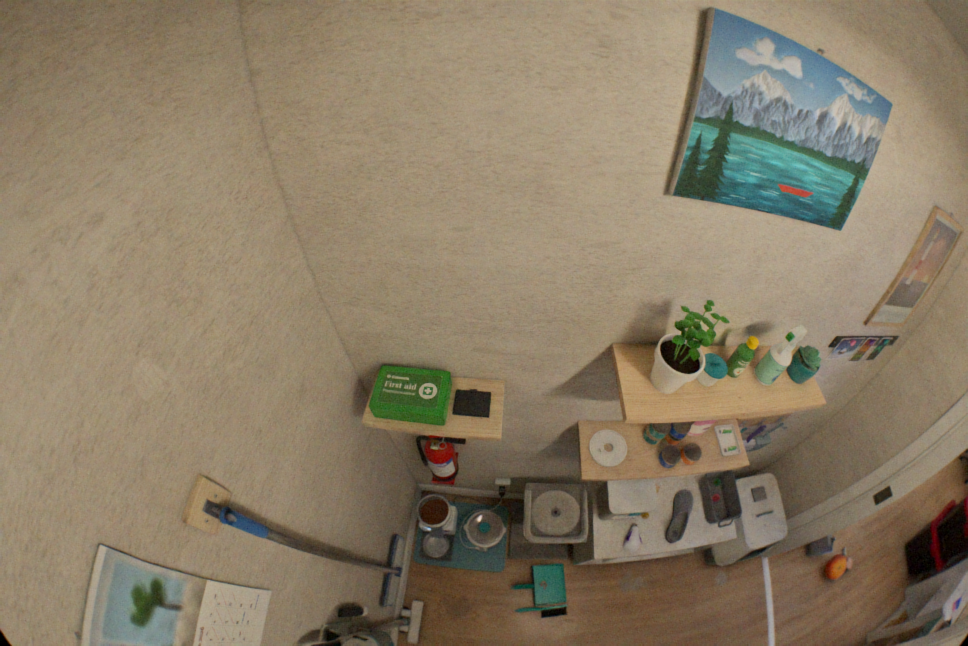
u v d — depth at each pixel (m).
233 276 0.455
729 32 0.299
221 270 0.427
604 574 1.390
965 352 0.343
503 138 0.479
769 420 1.011
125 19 0.151
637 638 1.092
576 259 0.620
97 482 0.178
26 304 0.118
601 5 0.330
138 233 0.267
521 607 1.291
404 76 0.422
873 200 0.408
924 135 0.259
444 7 0.352
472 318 0.752
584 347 0.790
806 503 1.062
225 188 0.414
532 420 1.063
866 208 0.426
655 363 0.652
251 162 0.463
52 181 0.135
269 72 0.407
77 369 0.181
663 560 1.398
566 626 1.197
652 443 0.954
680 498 1.249
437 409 0.785
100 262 0.215
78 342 0.186
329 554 0.616
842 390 0.898
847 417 0.952
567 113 0.443
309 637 0.519
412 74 0.419
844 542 1.102
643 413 0.632
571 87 0.416
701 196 0.481
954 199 0.292
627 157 0.476
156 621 0.168
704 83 0.359
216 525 0.348
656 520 1.229
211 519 0.342
